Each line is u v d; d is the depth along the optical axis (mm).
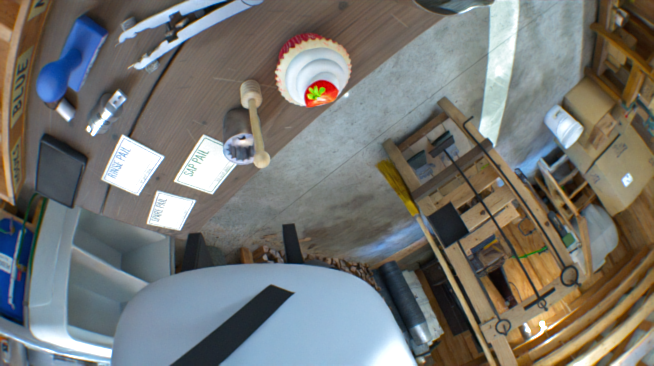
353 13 211
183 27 159
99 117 161
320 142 1345
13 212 623
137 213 304
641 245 2170
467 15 974
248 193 1459
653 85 839
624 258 2492
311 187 1621
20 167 134
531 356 2275
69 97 147
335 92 192
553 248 770
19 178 136
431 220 1111
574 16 1071
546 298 731
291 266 52
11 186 115
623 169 1581
